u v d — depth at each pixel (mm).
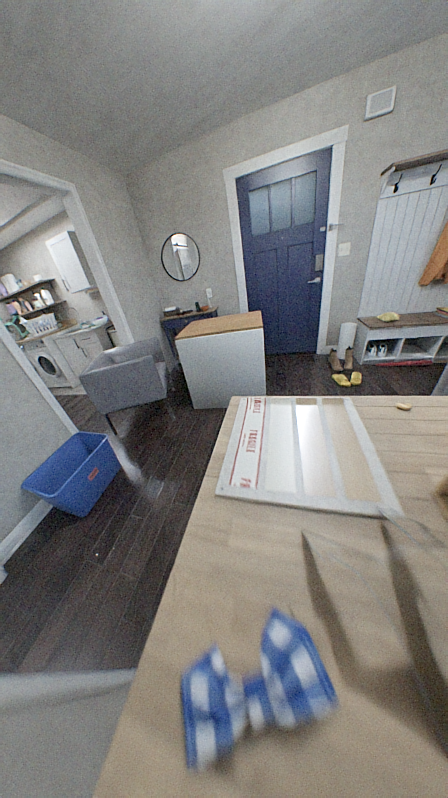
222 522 290
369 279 2011
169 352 3156
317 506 273
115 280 2040
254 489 317
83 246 1758
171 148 1791
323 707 138
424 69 1170
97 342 2904
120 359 2138
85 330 2799
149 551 1073
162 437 1880
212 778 125
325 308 2306
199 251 2335
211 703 148
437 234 1645
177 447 1730
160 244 2398
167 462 1609
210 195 1976
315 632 178
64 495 1165
